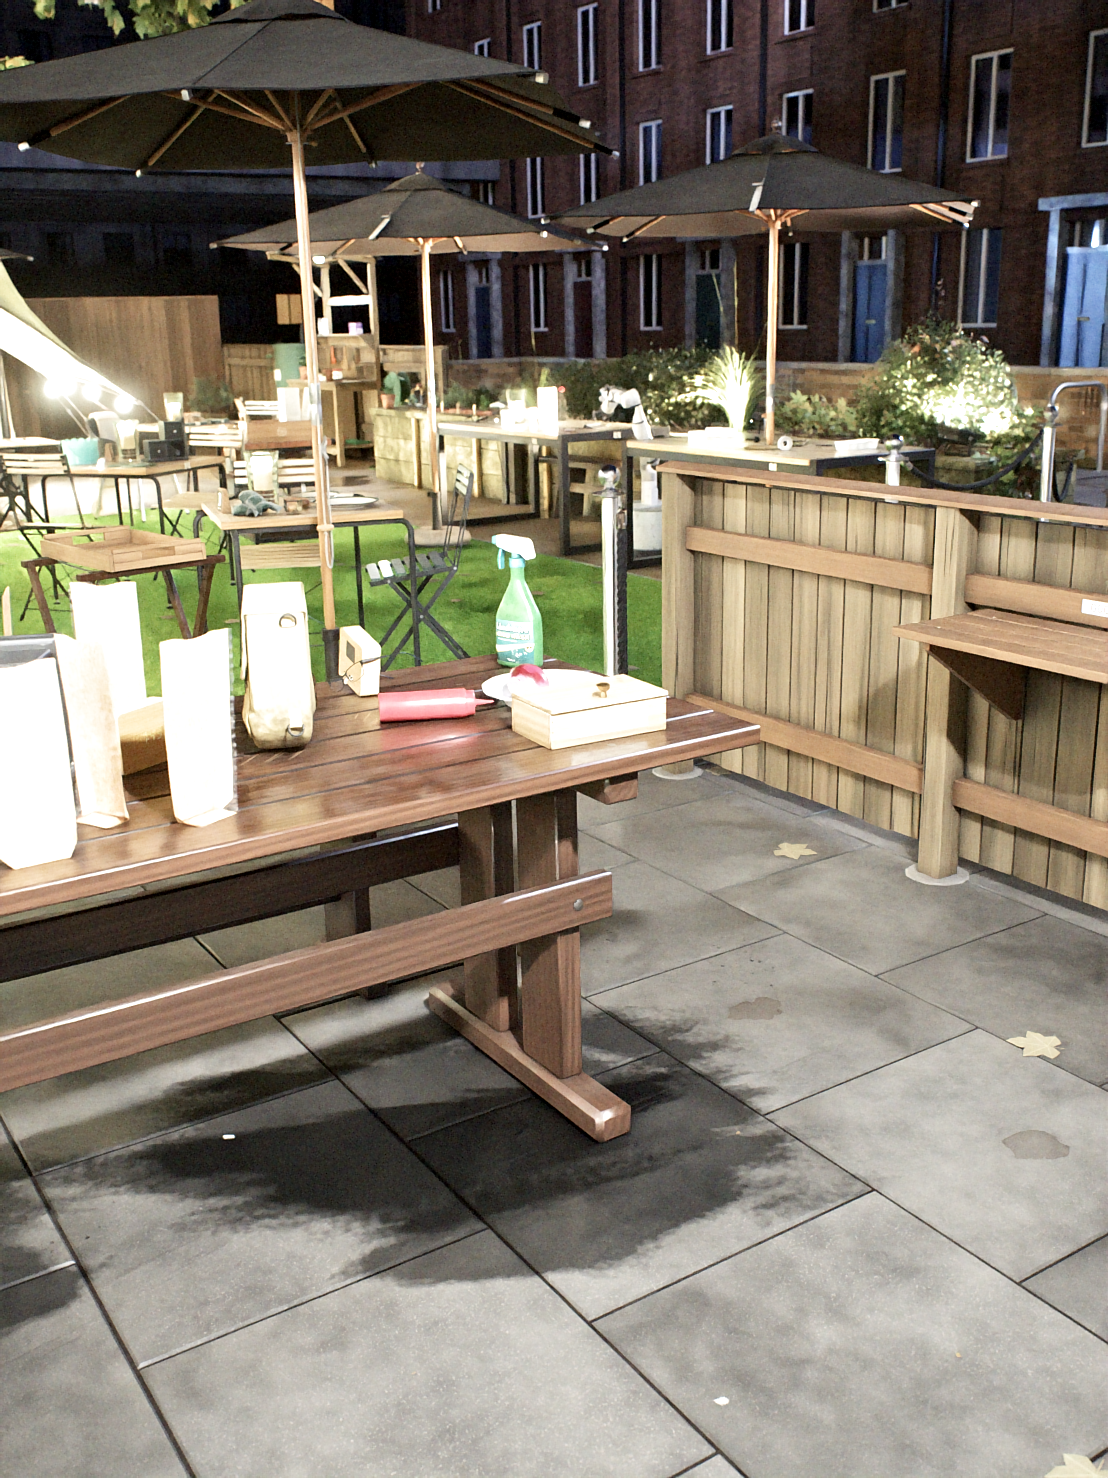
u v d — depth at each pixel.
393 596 7.875
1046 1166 2.531
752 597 4.343
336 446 15.024
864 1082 2.820
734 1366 2.069
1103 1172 2.510
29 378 17.432
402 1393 2.031
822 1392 2.015
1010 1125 2.661
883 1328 2.139
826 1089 2.807
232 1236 2.390
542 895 2.557
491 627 7.076
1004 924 3.525
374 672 2.755
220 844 2.006
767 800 4.456
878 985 3.221
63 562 4.388
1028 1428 1.942
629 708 2.458
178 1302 2.231
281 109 4.748
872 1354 2.086
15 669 1.890
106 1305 2.230
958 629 3.320
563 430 9.225
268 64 4.184
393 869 2.846
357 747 2.441
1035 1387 2.015
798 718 4.263
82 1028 2.138
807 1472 1.876
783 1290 2.227
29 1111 2.785
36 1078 2.116
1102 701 3.357
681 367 10.190
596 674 2.899
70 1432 1.974
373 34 4.386
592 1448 1.925
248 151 5.801
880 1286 2.231
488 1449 1.927
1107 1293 2.202
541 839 2.628
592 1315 2.182
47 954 2.497
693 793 4.537
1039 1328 2.131
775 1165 2.552
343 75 4.030
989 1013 3.083
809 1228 2.375
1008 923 3.530
